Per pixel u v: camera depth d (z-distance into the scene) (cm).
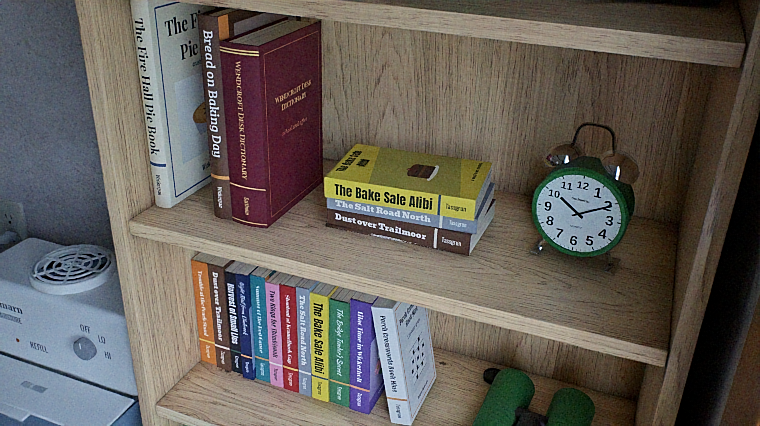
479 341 102.7
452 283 71.5
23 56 116.7
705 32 53.5
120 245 82.4
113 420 98.2
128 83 77.3
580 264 75.6
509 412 87.5
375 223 79.0
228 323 96.3
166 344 93.4
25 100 120.6
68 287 101.0
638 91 80.5
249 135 76.0
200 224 81.1
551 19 56.2
